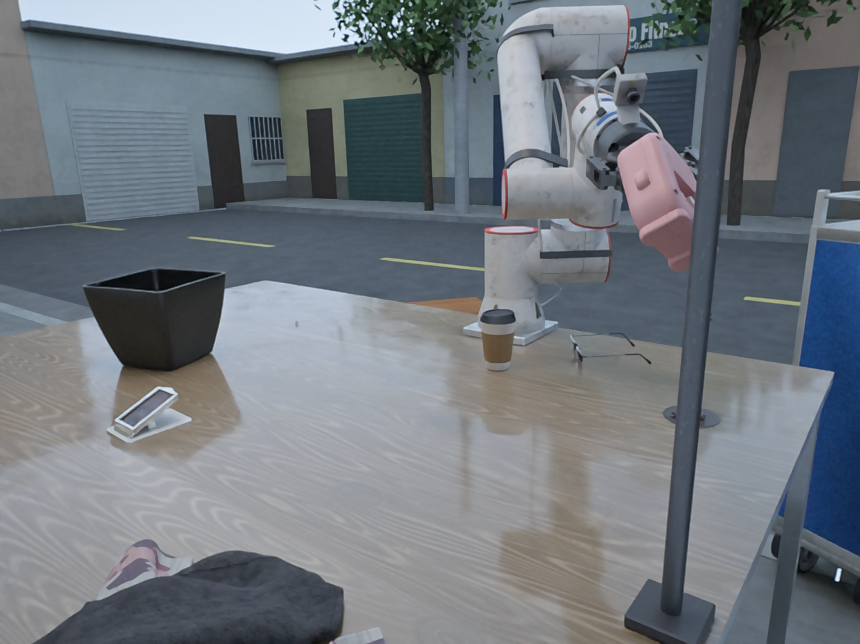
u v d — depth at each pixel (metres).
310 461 0.846
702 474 0.791
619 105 0.828
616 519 0.700
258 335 1.436
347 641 0.519
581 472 0.802
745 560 0.627
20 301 5.725
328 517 0.716
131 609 0.513
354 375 1.166
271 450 0.880
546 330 1.388
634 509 0.719
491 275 1.350
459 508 0.728
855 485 1.663
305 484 0.788
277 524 0.705
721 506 0.721
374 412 1.000
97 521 0.719
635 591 0.587
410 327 1.473
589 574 0.612
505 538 0.671
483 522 0.700
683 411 0.491
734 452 0.846
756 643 1.638
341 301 1.742
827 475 1.725
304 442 0.902
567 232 1.302
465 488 0.771
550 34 1.156
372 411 1.004
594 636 0.534
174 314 1.167
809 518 1.790
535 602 0.576
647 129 0.806
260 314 1.622
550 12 1.163
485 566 0.626
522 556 0.641
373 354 1.284
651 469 0.806
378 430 0.935
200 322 1.246
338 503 0.744
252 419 0.984
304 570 0.602
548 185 0.964
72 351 1.348
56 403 1.066
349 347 1.333
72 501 0.762
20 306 5.532
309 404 1.037
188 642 0.478
